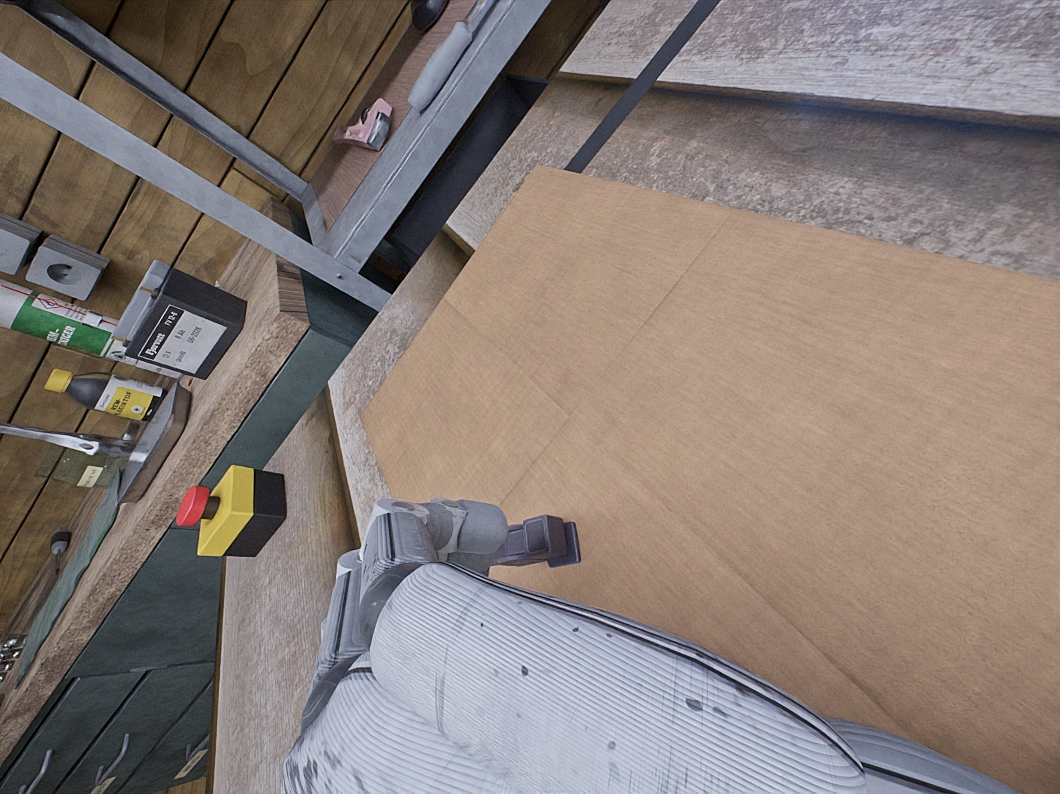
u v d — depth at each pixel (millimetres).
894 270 160
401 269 971
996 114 161
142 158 392
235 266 757
